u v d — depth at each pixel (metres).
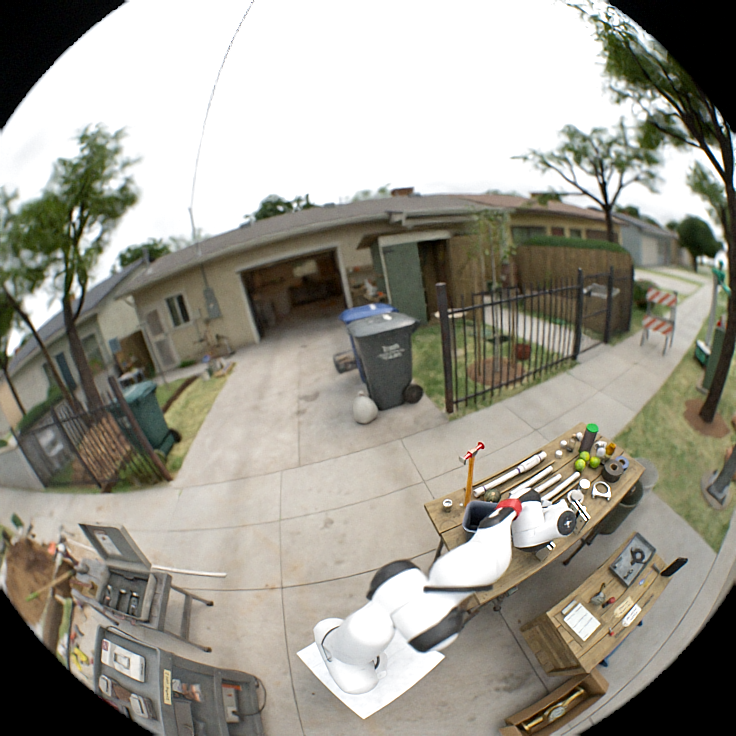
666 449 1.207
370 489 1.994
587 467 0.866
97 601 0.433
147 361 6.679
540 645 0.549
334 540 1.581
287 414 3.321
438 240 5.437
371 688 0.263
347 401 3.373
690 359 1.987
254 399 3.888
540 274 5.445
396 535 1.550
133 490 2.101
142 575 0.764
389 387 2.916
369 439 2.600
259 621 0.978
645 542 0.524
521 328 4.540
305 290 12.541
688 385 1.631
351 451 2.476
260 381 4.512
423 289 5.256
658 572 0.339
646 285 3.756
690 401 1.423
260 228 6.904
